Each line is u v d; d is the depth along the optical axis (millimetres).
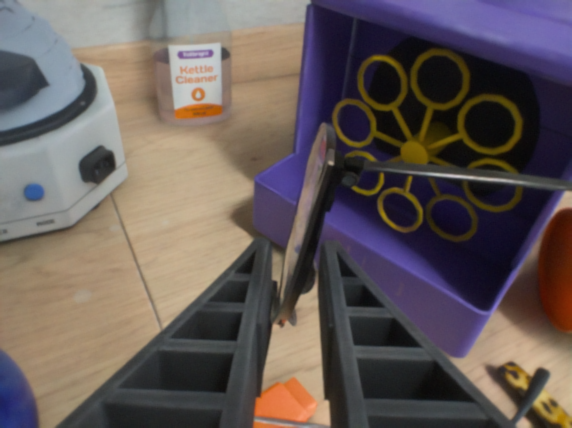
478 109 336
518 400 308
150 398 67
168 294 355
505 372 312
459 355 309
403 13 277
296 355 322
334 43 360
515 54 246
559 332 353
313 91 369
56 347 314
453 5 287
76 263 373
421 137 333
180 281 366
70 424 62
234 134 539
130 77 563
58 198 366
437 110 358
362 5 291
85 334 324
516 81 310
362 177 438
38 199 360
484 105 332
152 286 360
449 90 344
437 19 267
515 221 356
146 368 76
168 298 352
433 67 343
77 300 345
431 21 268
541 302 375
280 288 127
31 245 384
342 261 114
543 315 364
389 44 358
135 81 569
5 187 342
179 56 486
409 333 84
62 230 400
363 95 349
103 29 535
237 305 92
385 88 379
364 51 376
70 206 379
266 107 595
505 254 376
